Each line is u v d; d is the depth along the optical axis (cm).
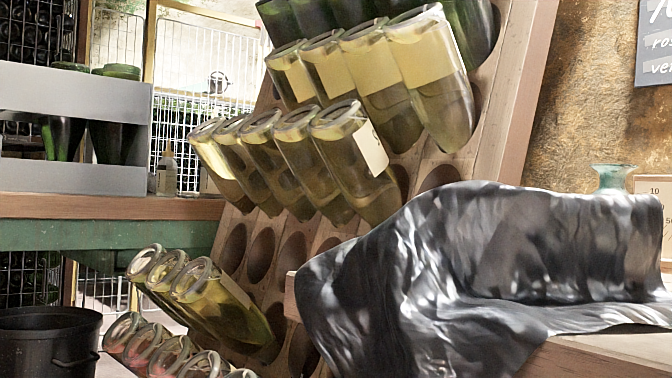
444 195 50.2
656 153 92.1
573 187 102.3
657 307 42.8
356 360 48.6
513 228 47.6
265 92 139.9
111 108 141.3
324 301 51.7
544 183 106.7
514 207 47.5
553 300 47.6
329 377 96.3
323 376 96.4
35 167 131.7
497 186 48.5
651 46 92.1
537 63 87.6
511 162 84.5
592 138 100.2
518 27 88.3
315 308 51.7
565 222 47.2
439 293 45.3
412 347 41.0
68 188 136.0
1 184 127.8
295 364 105.0
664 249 77.3
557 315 41.7
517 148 85.2
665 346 36.0
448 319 41.6
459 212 49.4
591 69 100.9
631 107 95.4
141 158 149.1
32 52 266.6
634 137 94.9
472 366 38.9
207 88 464.8
